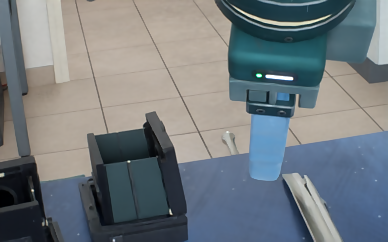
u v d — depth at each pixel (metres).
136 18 3.725
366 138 0.863
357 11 0.313
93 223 0.695
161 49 3.315
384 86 2.846
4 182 0.661
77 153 2.486
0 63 2.954
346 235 0.693
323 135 2.513
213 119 2.665
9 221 0.607
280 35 0.298
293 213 0.733
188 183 0.795
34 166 0.664
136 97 2.867
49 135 2.615
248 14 0.294
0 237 0.611
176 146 2.498
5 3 2.240
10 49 2.303
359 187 0.768
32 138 2.600
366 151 0.836
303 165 0.816
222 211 0.743
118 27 3.616
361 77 2.934
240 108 2.735
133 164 0.678
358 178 0.784
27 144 2.445
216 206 0.752
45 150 2.515
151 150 0.747
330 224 0.660
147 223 0.691
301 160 0.826
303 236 0.696
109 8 3.901
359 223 0.709
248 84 0.321
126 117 2.714
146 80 3.010
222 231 0.712
